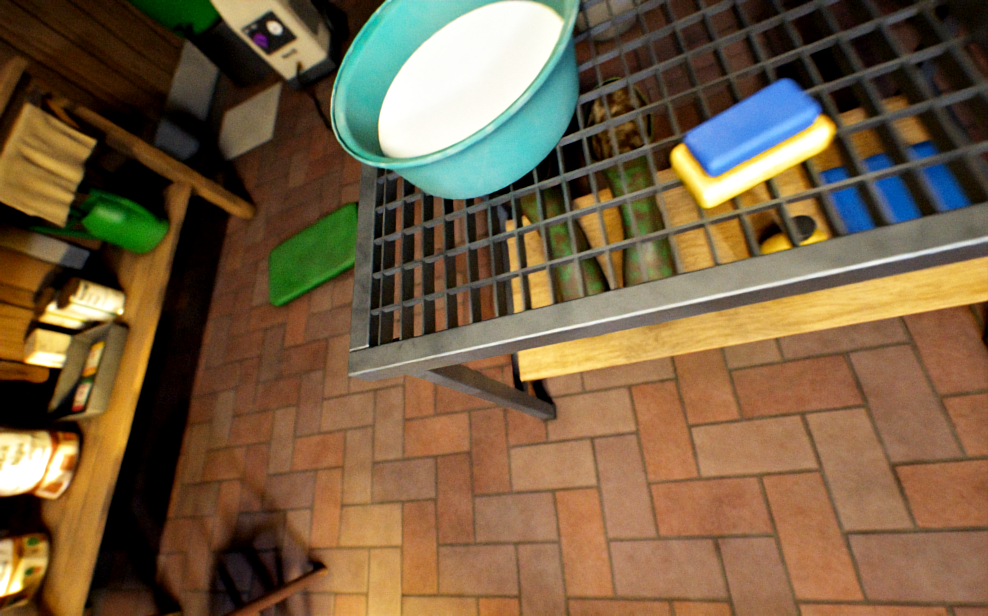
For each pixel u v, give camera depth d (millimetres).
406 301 507
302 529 1252
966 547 702
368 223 579
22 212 1641
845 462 800
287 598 1196
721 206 857
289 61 1972
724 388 923
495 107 480
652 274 799
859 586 740
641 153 447
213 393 1629
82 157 1304
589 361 863
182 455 1584
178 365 1779
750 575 803
